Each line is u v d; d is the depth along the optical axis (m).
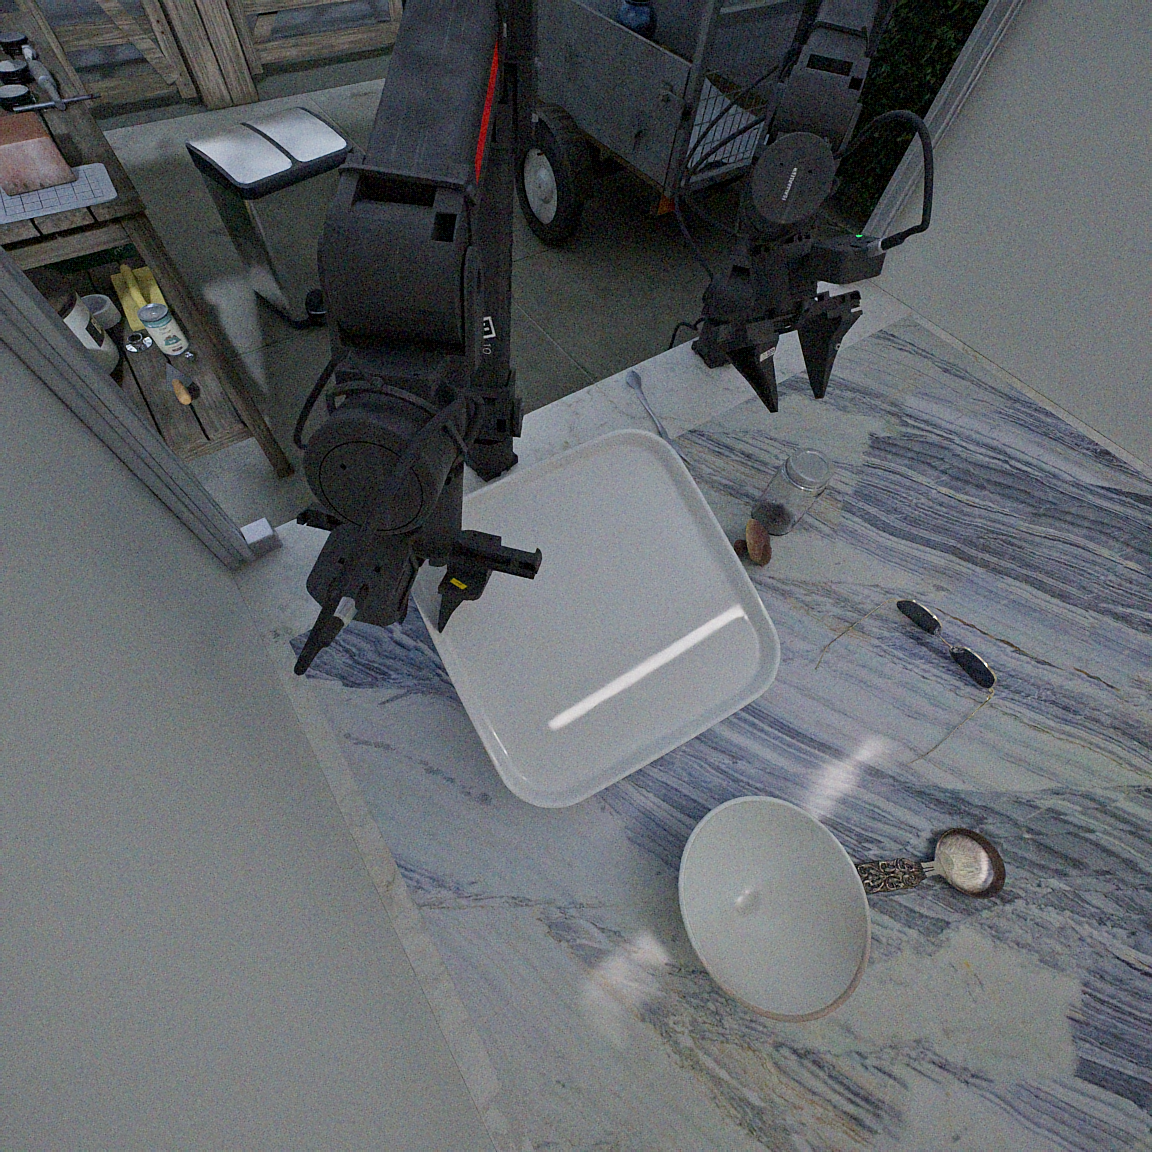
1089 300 0.706
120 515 0.351
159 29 2.328
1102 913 0.460
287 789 0.367
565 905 0.441
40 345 0.338
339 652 0.538
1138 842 0.491
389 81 0.272
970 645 0.582
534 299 2.031
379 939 0.378
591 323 1.978
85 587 0.253
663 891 0.450
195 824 0.231
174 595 0.365
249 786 0.308
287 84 2.826
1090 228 0.674
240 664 0.423
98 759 0.193
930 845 0.480
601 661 0.437
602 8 2.335
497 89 0.326
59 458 0.307
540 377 1.819
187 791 0.240
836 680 0.553
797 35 0.582
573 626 0.440
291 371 1.766
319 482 0.244
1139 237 0.644
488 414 0.547
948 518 0.668
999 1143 0.384
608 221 2.334
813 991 0.370
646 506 0.466
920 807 0.495
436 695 0.522
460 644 0.428
